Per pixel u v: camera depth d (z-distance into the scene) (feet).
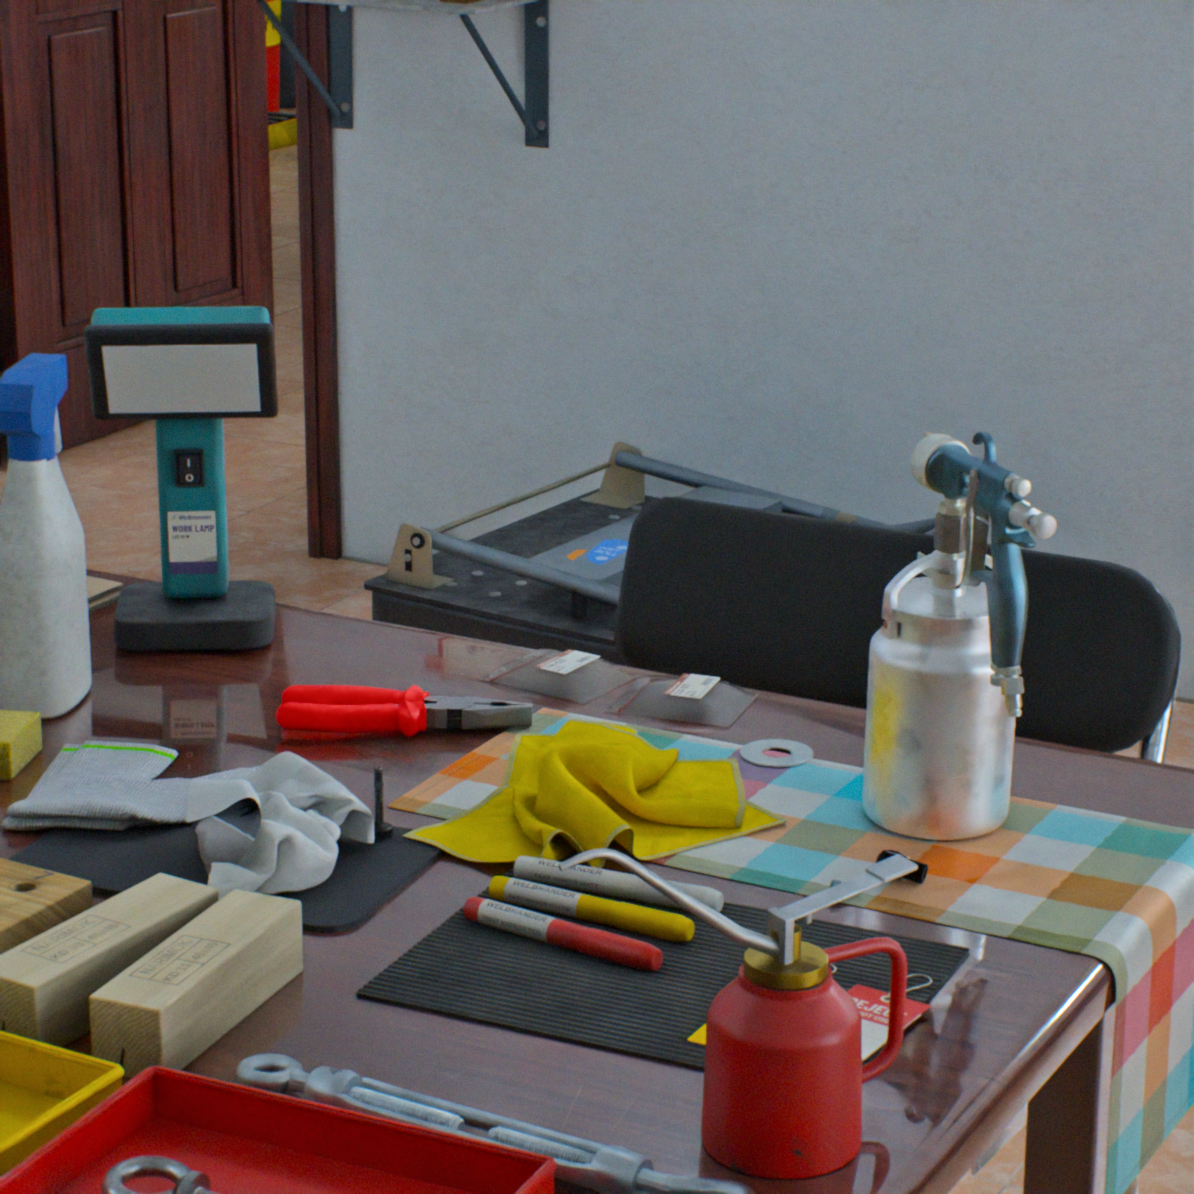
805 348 15.043
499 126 15.516
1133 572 7.845
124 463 18.492
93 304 18.727
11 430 7.093
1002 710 6.530
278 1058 5.500
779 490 15.324
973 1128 5.429
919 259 14.630
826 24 14.529
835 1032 5.154
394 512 16.463
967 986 5.912
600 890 6.270
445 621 13.909
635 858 6.493
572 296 15.584
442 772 6.955
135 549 16.851
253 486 18.031
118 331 7.399
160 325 7.413
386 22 15.663
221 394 7.553
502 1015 5.764
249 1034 5.708
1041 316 14.416
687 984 5.897
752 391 15.245
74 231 18.464
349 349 16.315
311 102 15.941
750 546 8.288
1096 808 6.773
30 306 18.199
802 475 15.240
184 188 19.321
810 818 6.707
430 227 15.871
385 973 5.933
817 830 6.642
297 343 21.416
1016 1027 5.745
